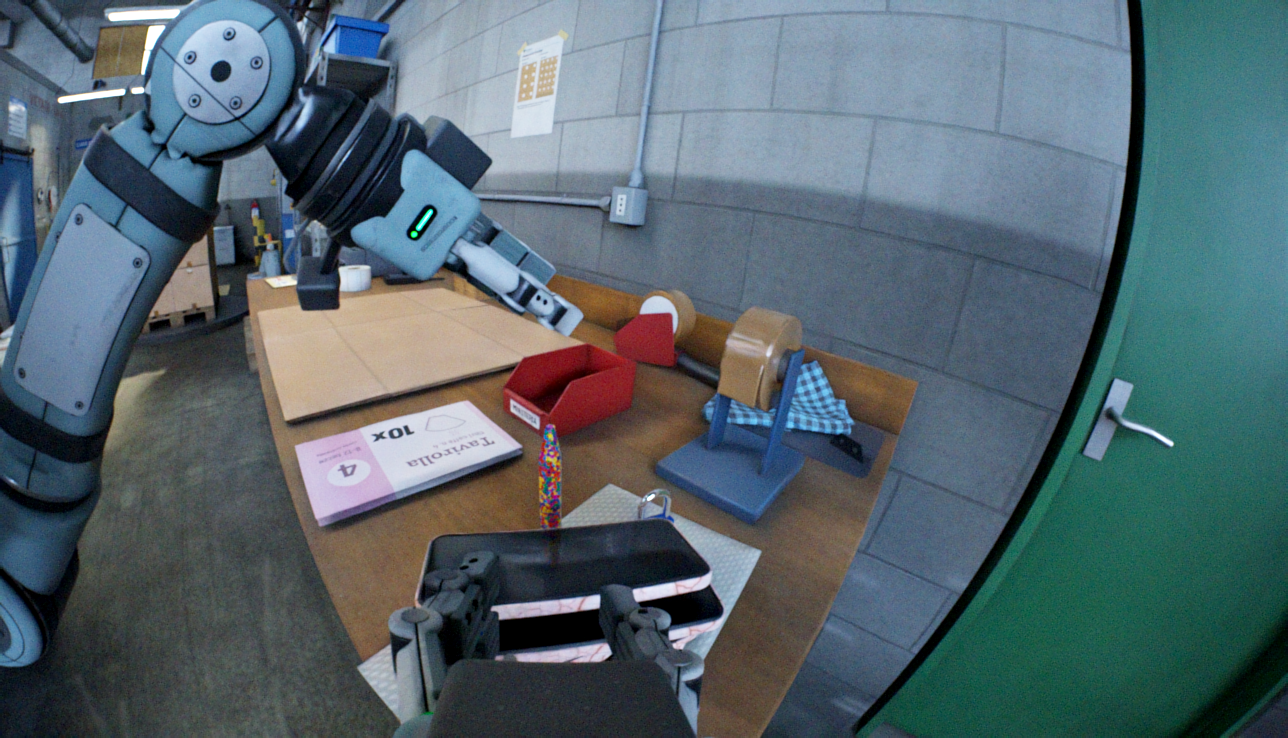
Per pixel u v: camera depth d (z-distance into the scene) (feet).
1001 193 1.626
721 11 2.271
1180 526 1.280
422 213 0.556
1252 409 0.922
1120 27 0.927
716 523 1.340
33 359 0.178
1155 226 1.261
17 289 4.772
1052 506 1.874
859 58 1.875
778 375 1.402
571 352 2.100
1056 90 1.292
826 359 2.315
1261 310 0.834
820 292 2.361
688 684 0.328
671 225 2.906
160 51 0.197
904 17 1.649
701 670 0.339
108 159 0.204
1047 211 1.498
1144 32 0.844
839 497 1.540
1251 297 0.877
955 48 1.547
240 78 0.287
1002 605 2.112
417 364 2.104
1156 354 1.375
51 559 0.199
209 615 2.457
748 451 1.682
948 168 1.763
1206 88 0.780
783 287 2.500
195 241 0.361
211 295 8.852
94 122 8.492
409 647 0.268
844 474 1.705
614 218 3.000
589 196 3.333
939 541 2.136
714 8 2.293
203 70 0.246
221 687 1.913
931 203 1.864
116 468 3.369
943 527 2.112
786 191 2.349
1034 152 1.464
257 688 2.097
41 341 0.186
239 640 2.409
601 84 3.011
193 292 8.340
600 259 3.396
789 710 2.996
